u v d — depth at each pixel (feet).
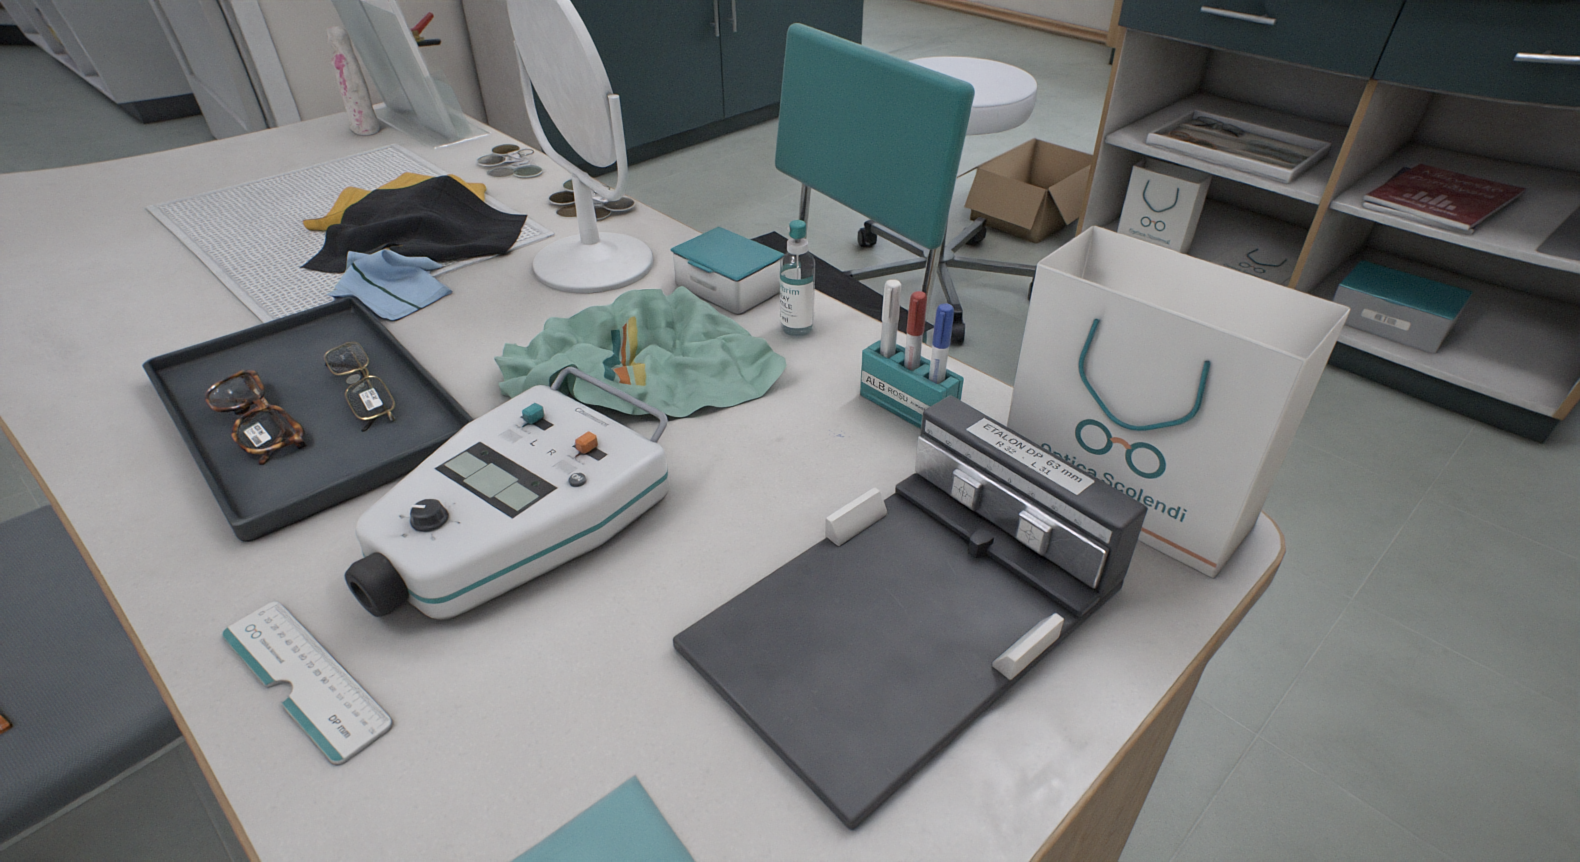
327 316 3.132
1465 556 5.706
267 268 3.443
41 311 3.186
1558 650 5.155
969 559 2.243
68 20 10.542
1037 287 2.197
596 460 2.306
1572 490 6.210
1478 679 4.981
